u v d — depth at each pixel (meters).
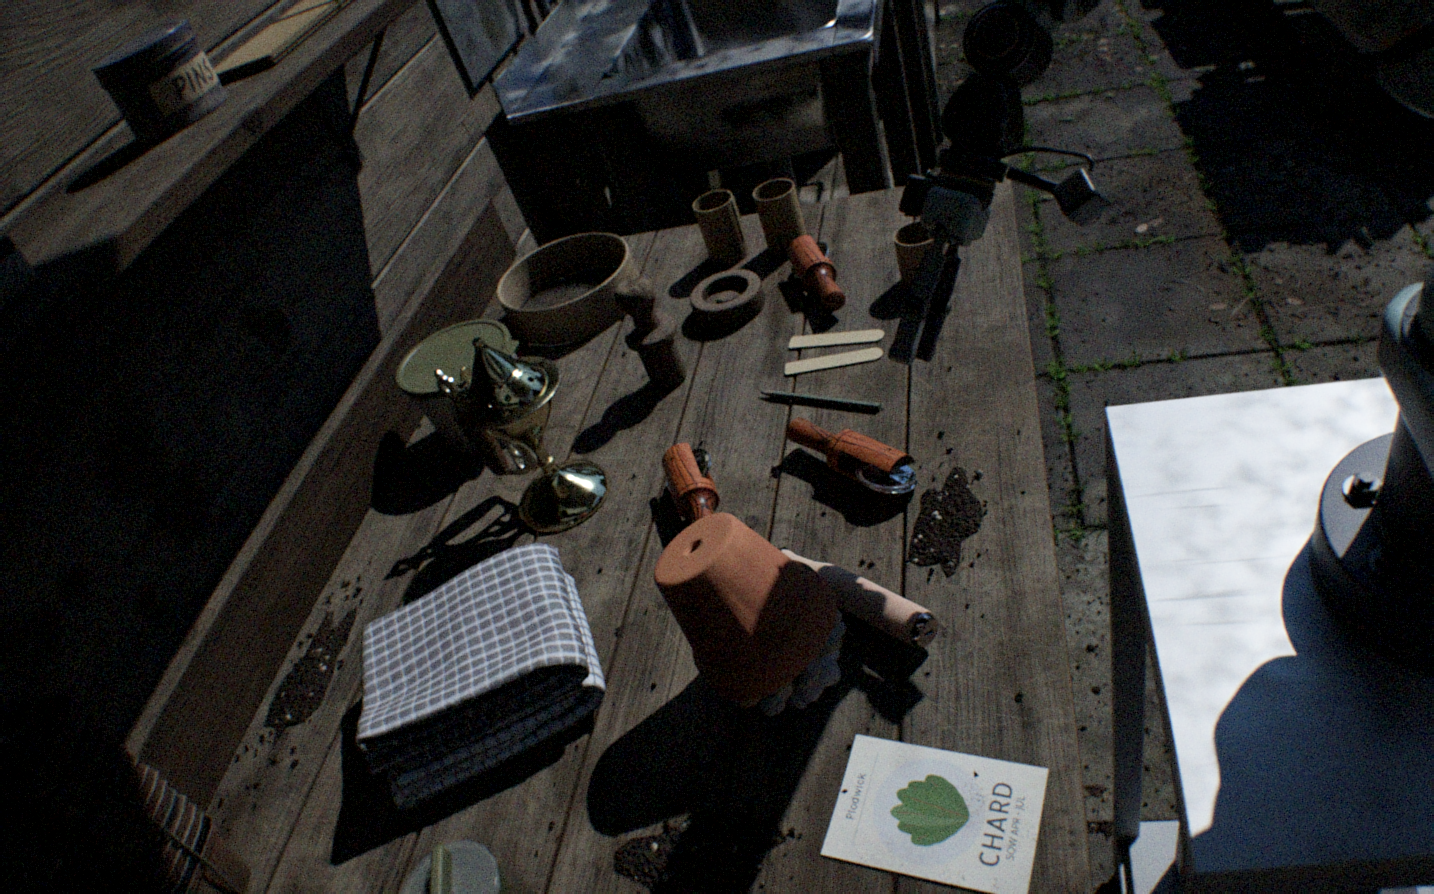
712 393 0.985
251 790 0.758
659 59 1.820
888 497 0.808
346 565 0.938
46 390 0.682
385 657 0.742
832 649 0.648
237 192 0.894
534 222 1.671
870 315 1.010
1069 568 1.687
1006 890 0.551
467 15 1.495
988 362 0.902
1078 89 2.961
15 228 0.660
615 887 0.620
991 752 0.618
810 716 0.673
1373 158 2.326
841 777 0.633
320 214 1.010
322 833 0.711
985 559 0.733
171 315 0.810
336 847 0.699
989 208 0.656
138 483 0.763
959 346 0.931
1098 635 1.575
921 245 0.978
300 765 0.766
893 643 0.699
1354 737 0.512
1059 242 2.424
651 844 0.631
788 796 0.634
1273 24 3.042
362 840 0.698
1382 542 0.545
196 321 0.838
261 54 0.760
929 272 0.638
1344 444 0.662
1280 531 0.626
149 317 0.786
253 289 0.908
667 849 0.625
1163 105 2.802
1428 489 0.492
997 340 0.922
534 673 0.682
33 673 0.649
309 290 0.984
